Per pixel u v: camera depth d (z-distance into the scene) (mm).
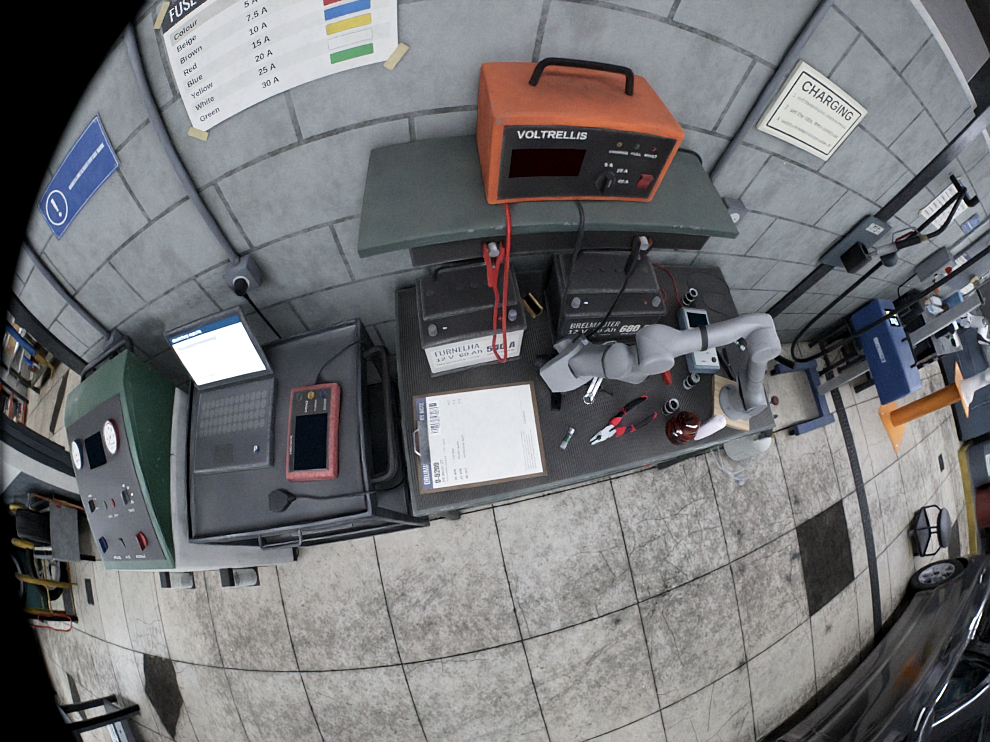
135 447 409
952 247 1170
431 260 540
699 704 1596
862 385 2422
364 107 425
